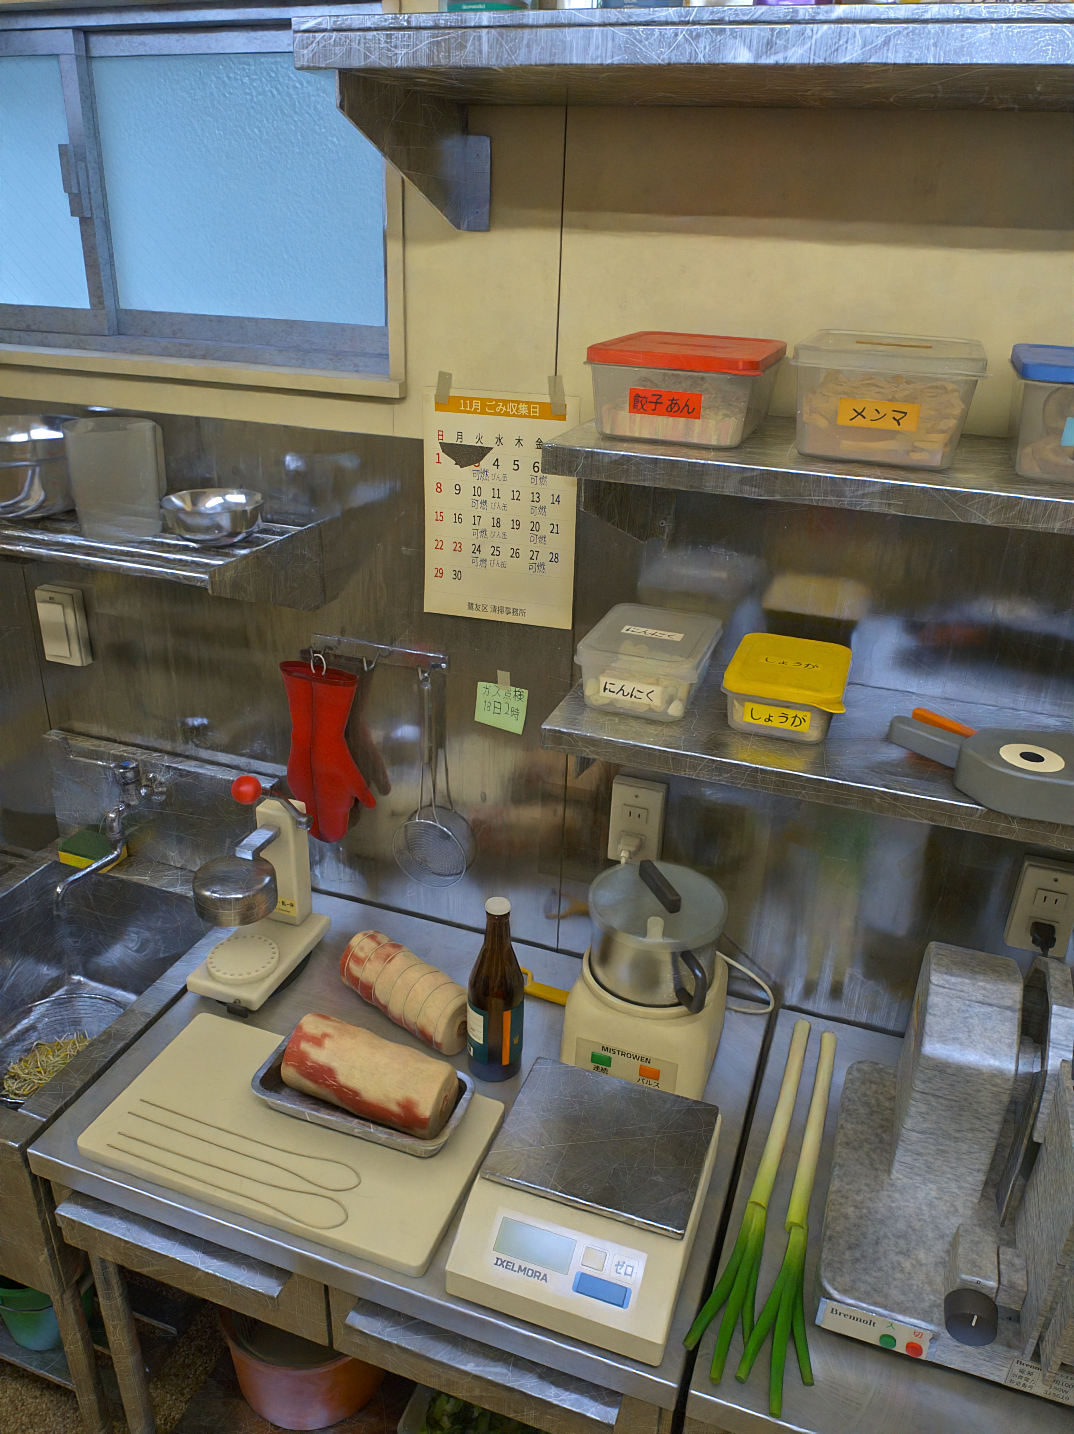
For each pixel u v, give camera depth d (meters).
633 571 1.343
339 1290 1.152
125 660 1.692
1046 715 1.235
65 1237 1.307
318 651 1.557
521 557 1.386
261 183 1.397
